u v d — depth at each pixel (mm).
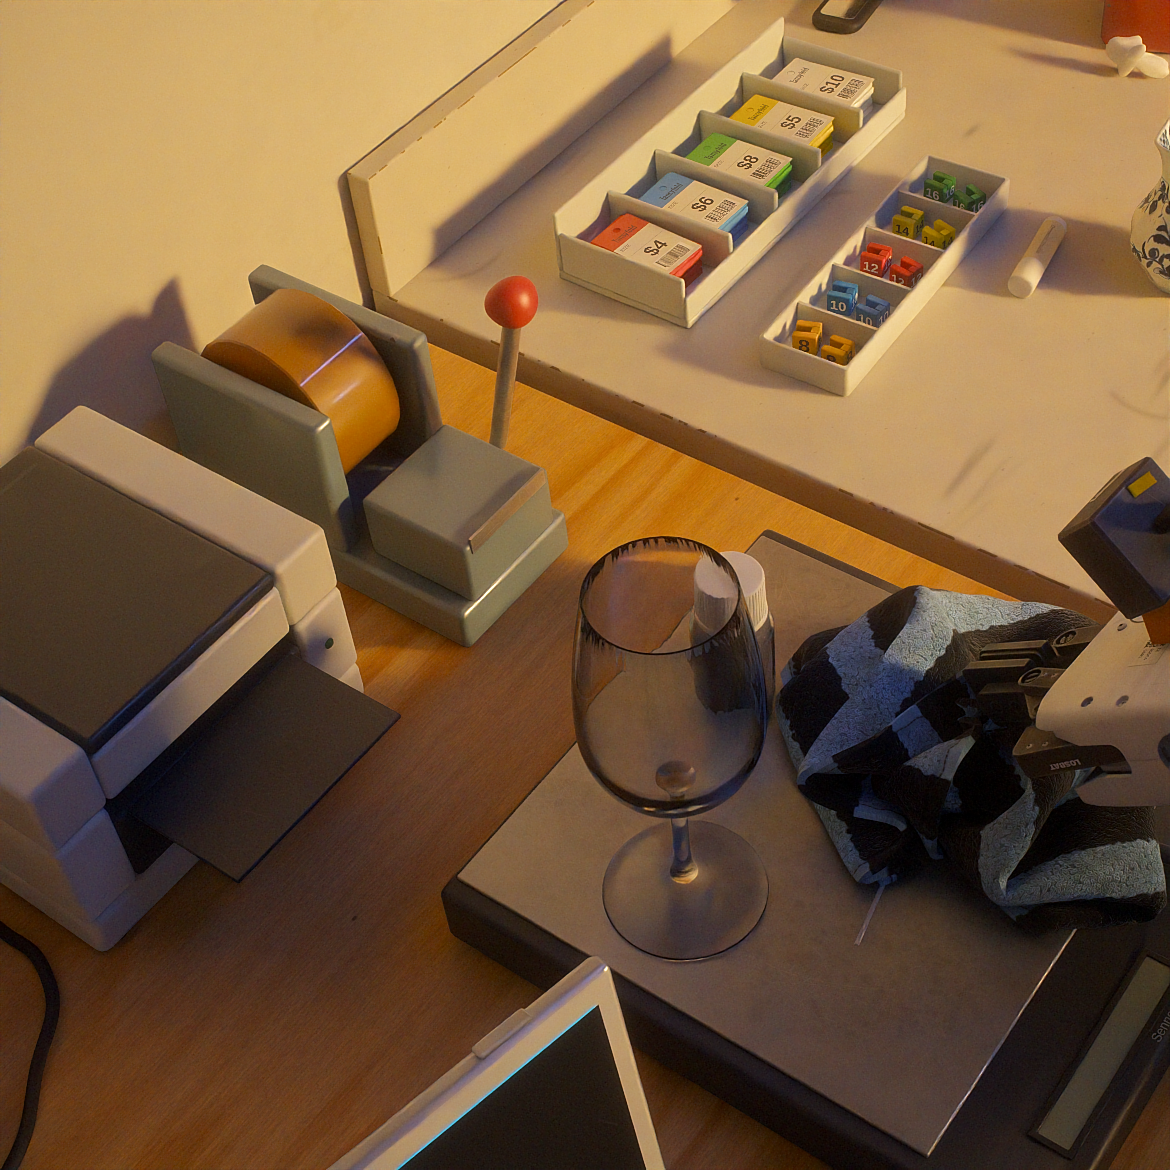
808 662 887
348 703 888
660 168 1241
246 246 1112
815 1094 774
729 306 1177
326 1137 823
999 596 998
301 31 1078
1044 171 1242
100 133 987
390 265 1198
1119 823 808
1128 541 693
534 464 995
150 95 1005
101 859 857
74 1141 831
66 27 941
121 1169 821
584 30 1267
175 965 889
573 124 1300
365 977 875
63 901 867
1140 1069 768
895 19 1381
